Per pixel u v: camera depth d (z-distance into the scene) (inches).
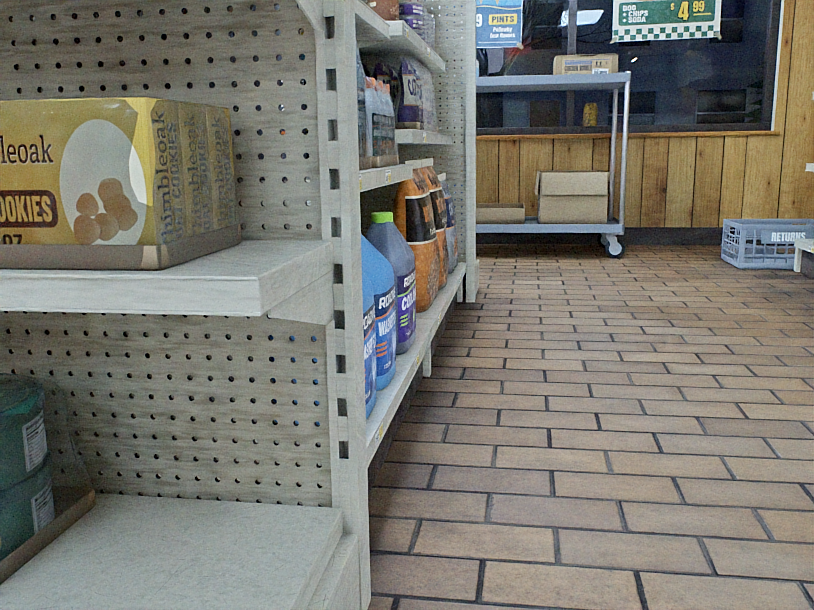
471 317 98.50
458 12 101.71
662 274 128.94
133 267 24.21
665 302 106.01
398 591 37.78
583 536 42.83
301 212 32.25
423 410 63.82
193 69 31.74
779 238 130.66
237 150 32.15
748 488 48.47
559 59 145.41
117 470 36.27
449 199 96.67
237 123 31.91
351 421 33.28
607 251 147.89
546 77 142.10
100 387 35.50
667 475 50.56
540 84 142.79
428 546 42.01
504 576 38.96
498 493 48.31
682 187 164.11
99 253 24.27
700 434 57.61
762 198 161.99
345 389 33.03
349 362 32.74
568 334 88.83
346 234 31.61
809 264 123.69
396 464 52.98
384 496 48.13
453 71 103.35
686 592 37.32
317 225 32.26
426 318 71.93
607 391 68.02
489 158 169.35
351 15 31.05
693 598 36.82
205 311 23.41
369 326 44.85
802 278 123.11
